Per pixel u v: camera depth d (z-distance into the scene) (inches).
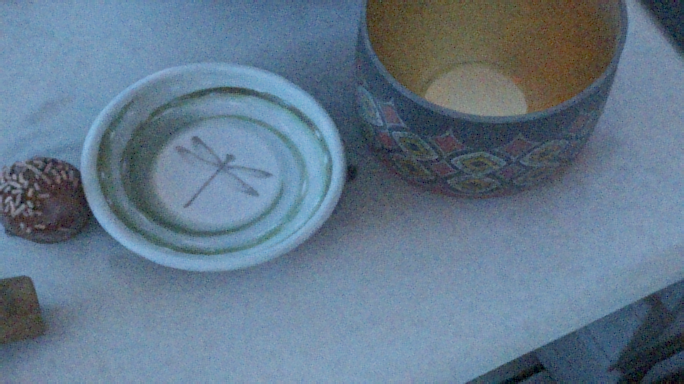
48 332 28.23
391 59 28.71
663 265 28.76
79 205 28.06
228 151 28.91
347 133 29.42
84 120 29.49
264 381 27.96
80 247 28.72
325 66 29.84
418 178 28.15
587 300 28.54
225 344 28.16
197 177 28.75
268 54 29.91
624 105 29.60
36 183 27.68
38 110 29.55
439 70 29.36
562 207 28.98
